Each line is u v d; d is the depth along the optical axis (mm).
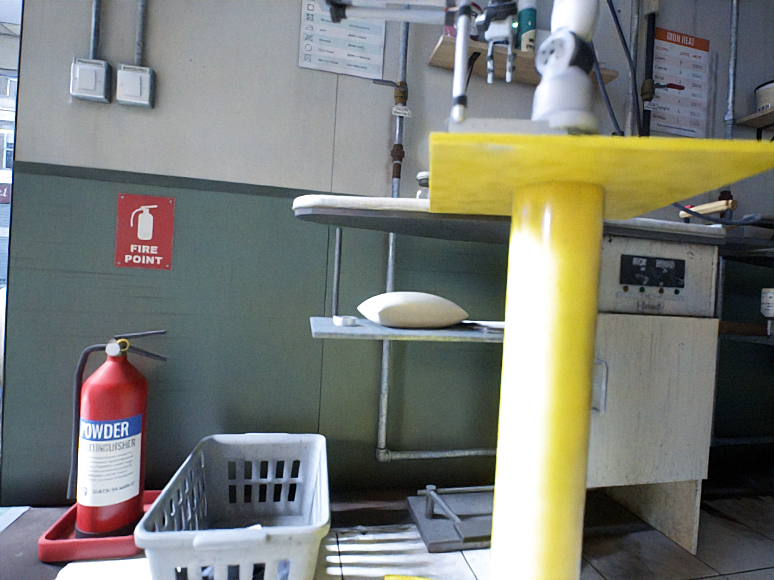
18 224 1137
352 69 1326
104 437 996
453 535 1095
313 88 1306
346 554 1037
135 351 1064
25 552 966
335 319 958
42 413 1160
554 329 591
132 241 1199
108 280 1190
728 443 1635
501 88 1448
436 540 1069
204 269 1247
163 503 824
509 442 632
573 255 587
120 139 1188
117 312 1197
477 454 1392
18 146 1132
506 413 643
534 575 597
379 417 1325
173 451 1240
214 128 1244
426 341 1409
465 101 611
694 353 1025
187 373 1243
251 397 1286
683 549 1127
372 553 1047
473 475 1459
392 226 1051
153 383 1223
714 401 1614
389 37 1356
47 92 1144
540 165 524
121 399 1013
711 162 474
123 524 1028
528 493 604
